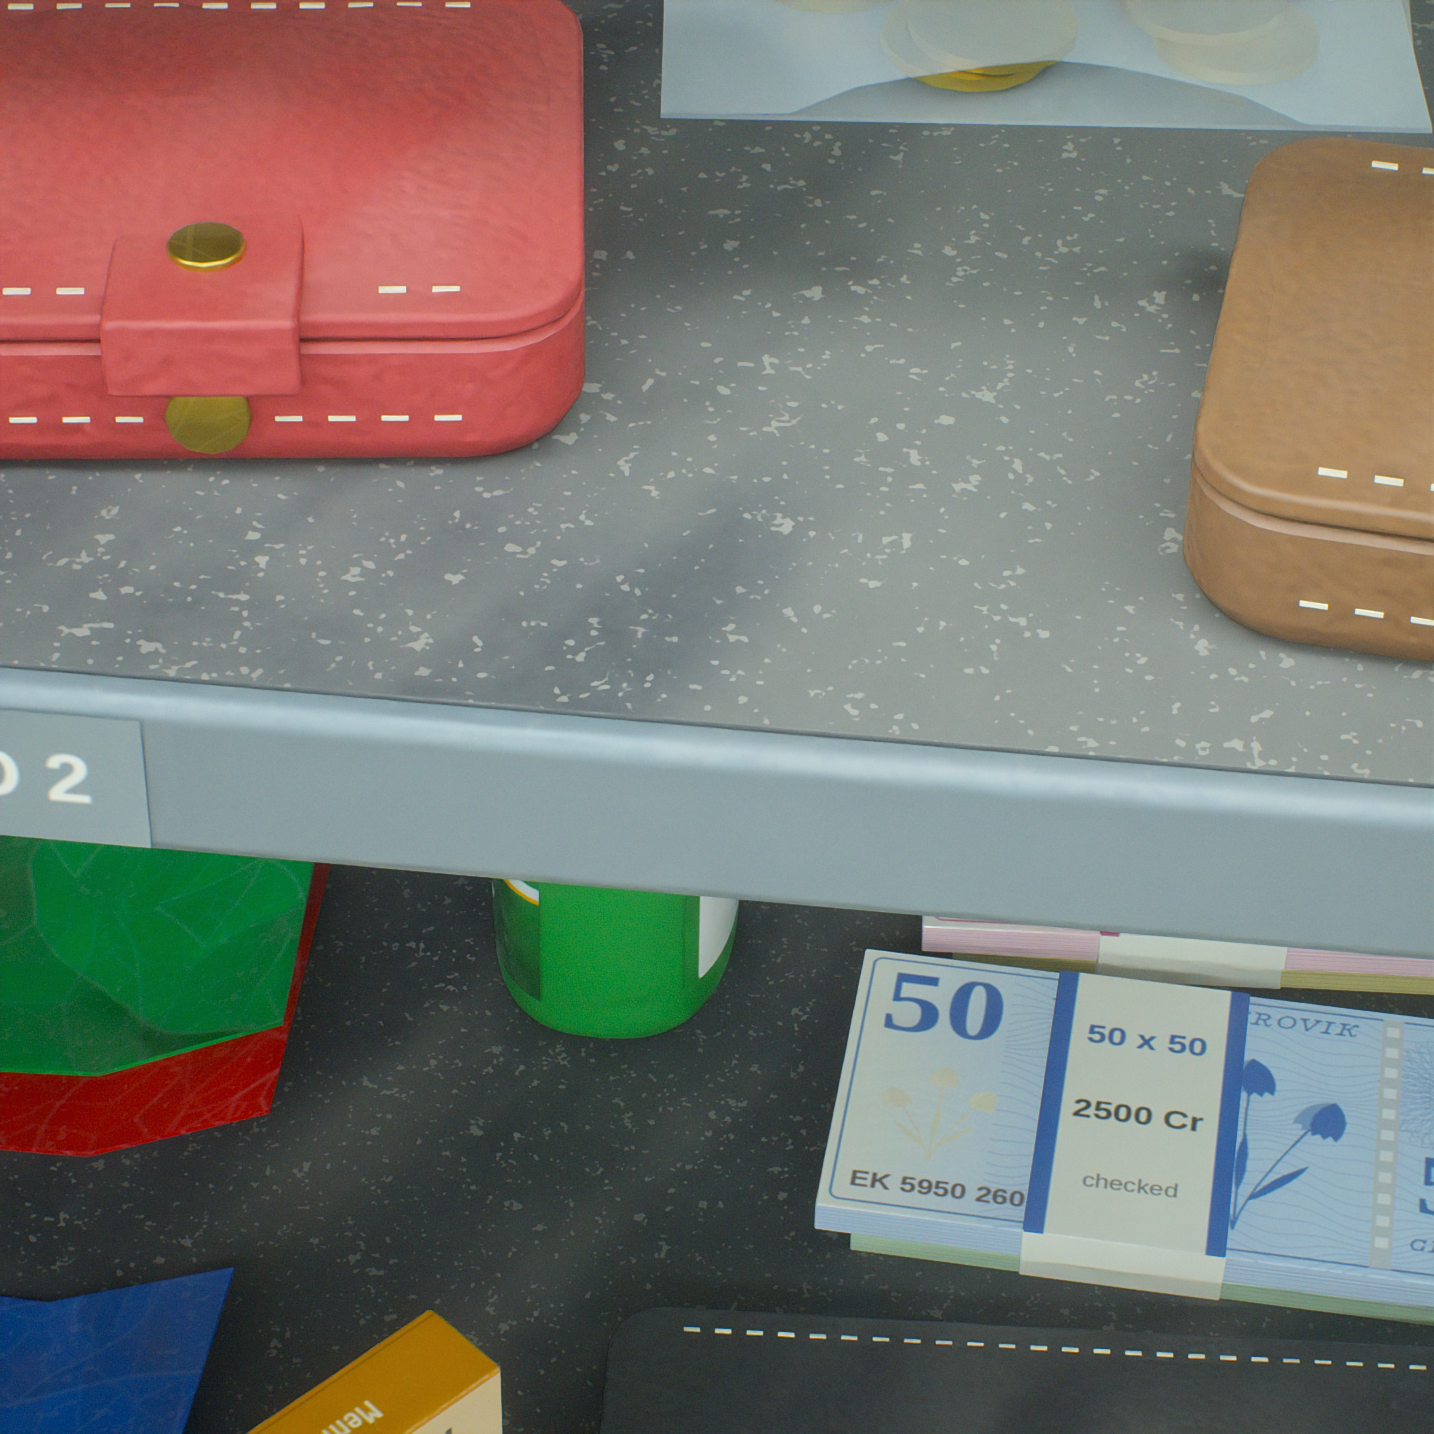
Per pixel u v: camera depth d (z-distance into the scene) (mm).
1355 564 436
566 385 468
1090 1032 845
